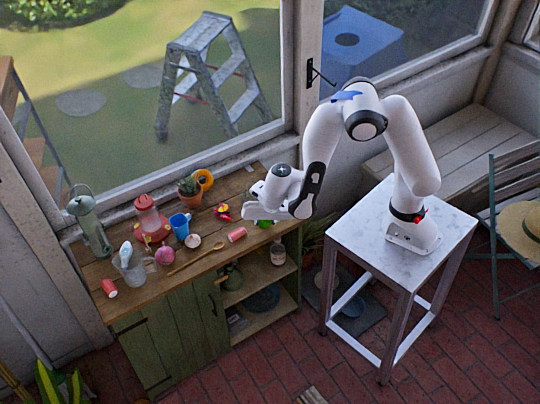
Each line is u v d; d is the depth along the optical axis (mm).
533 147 2251
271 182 1747
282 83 2146
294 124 2325
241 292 2245
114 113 3823
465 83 2839
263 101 2198
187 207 2091
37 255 1962
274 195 1788
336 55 2259
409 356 2473
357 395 2360
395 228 1883
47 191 1863
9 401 2430
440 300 2361
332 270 2137
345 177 2805
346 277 2773
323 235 2978
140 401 2380
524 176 3010
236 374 2448
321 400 2342
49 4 4646
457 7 2497
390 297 2688
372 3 2180
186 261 1917
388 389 2374
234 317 2515
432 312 2473
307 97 2193
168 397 2393
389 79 2503
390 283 1835
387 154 2659
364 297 2687
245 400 2366
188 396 2390
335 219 3029
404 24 2370
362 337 2544
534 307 2626
